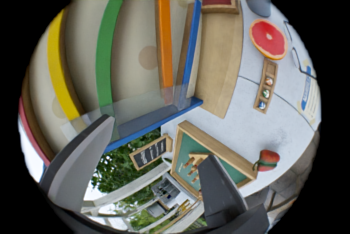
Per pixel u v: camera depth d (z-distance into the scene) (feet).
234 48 0.576
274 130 0.535
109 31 0.232
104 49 0.268
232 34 0.511
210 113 1.135
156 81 0.702
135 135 0.606
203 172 0.226
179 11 0.448
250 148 0.809
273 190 1.464
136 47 0.465
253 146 0.773
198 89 1.079
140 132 0.627
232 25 0.451
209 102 1.029
